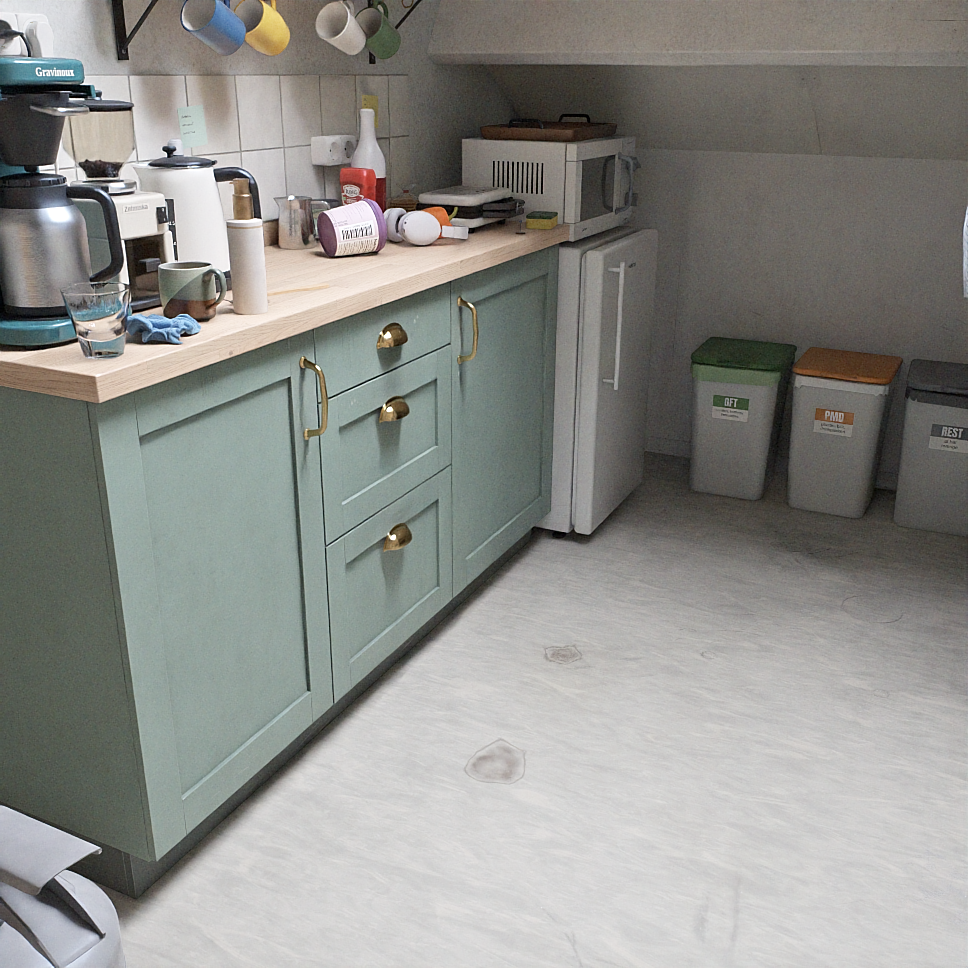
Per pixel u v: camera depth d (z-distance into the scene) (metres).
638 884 1.767
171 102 2.027
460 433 2.385
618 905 1.722
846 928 1.678
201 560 1.650
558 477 2.974
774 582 2.817
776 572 2.873
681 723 2.204
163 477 1.540
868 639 2.536
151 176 1.789
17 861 0.735
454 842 1.860
